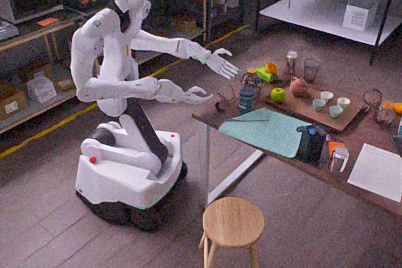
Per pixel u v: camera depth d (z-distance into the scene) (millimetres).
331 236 2168
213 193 2408
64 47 3757
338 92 2047
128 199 2038
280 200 2395
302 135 1573
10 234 2184
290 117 1850
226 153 2764
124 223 2172
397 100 3334
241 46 4234
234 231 1664
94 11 2979
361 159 1606
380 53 4103
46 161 2699
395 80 3623
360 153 1638
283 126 1791
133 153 2090
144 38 2038
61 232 2198
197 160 2703
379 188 1469
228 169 2627
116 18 1583
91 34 1476
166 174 2129
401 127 1777
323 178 1523
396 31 4609
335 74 3715
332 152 1478
